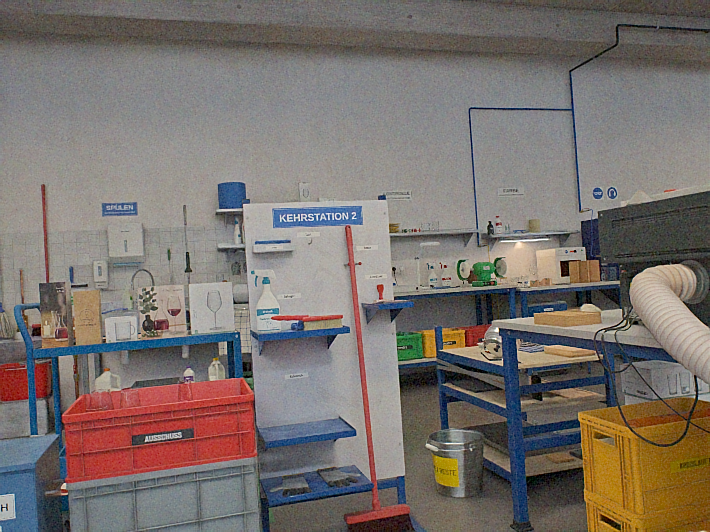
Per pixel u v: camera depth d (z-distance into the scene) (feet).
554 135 21.456
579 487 9.289
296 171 18.887
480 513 8.544
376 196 19.568
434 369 19.883
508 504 8.803
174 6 15.807
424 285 19.901
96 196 17.286
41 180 16.915
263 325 7.880
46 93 17.035
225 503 6.529
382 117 19.727
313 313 8.439
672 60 22.983
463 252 20.326
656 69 22.765
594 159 21.870
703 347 4.455
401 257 19.721
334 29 17.099
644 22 19.846
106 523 6.203
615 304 21.876
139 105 17.698
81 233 17.122
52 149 17.021
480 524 8.176
